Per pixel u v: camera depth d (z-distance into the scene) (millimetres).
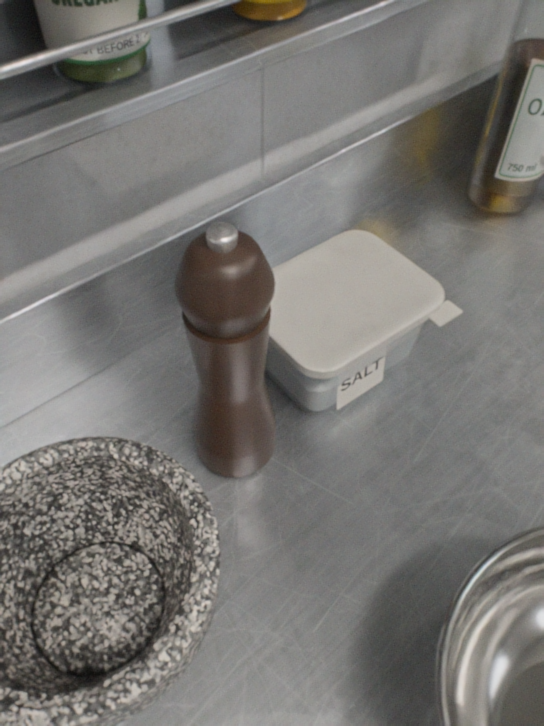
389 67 591
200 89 361
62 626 383
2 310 451
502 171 644
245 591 424
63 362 508
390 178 665
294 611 416
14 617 377
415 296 495
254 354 384
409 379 540
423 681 390
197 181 516
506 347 564
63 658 371
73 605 391
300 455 492
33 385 502
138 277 507
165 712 378
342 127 598
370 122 621
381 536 449
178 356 555
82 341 508
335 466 485
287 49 386
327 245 530
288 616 414
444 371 546
